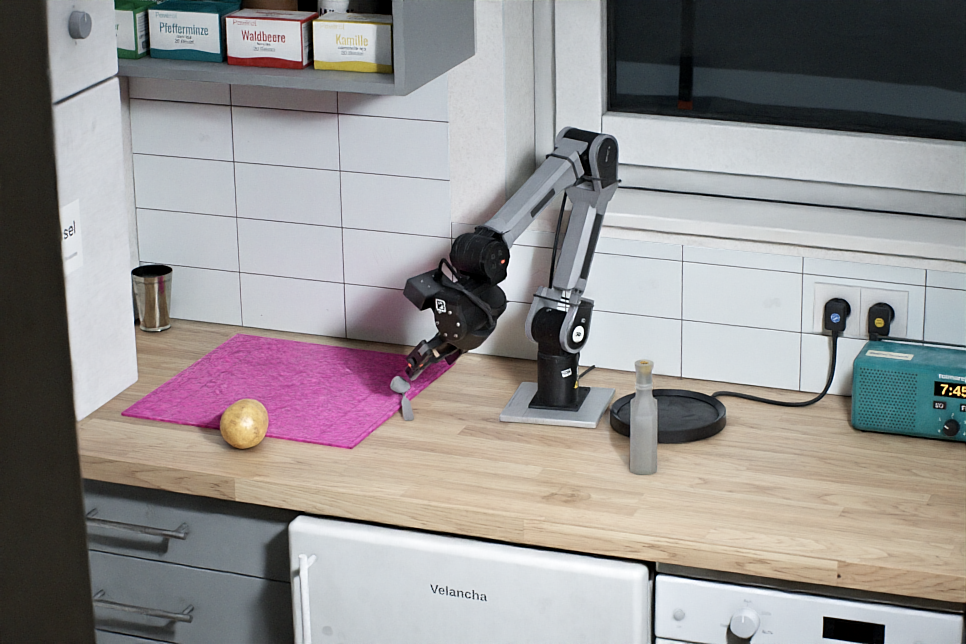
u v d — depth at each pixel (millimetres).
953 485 3557
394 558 3561
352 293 4179
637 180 4067
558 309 4045
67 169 3421
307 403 3914
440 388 3979
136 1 3943
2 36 1763
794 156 3929
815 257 3855
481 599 3529
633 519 3470
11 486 1843
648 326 3995
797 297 3883
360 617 3617
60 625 1935
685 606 3461
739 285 3913
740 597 3424
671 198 4016
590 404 3869
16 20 1778
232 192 4203
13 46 1779
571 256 3820
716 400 3845
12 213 1804
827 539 3389
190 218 4250
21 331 1834
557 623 3495
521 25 4000
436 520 3538
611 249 3976
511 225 3671
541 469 3651
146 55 3919
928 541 3373
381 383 3994
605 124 4032
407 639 3599
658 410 3825
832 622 3382
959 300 3784
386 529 3585
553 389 3844
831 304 3828
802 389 3930
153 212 4275
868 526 3427
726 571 3426
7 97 1779
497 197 4027
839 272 3843
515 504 3529
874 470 3618
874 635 3365
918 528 3416
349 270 4167
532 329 3839
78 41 3409
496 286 3700
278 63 3807
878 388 3719
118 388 3630
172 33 3870
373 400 3922
